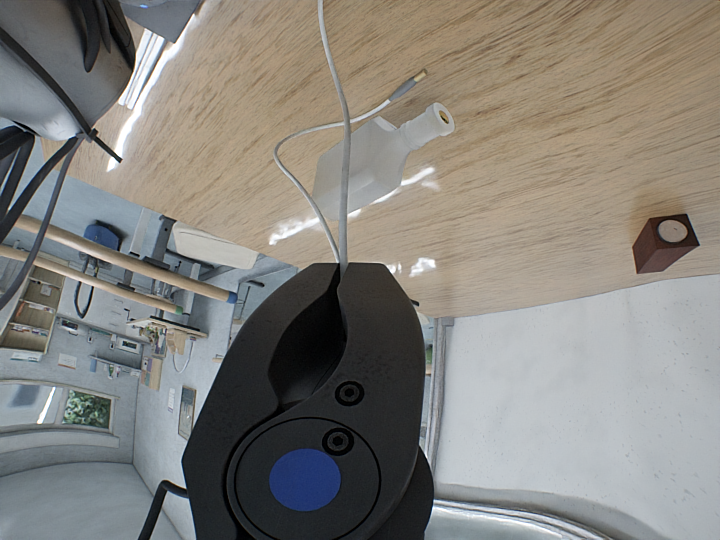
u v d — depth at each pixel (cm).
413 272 74.0
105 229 272.3
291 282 14.4
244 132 37.1
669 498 53.2
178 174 45.8
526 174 38.5
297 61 27.5
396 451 7.9
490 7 19.7
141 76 25.8
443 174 41.3
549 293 79.0
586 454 64.1
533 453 75.1
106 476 373.2
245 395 9.7
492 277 72.3
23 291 378.1
